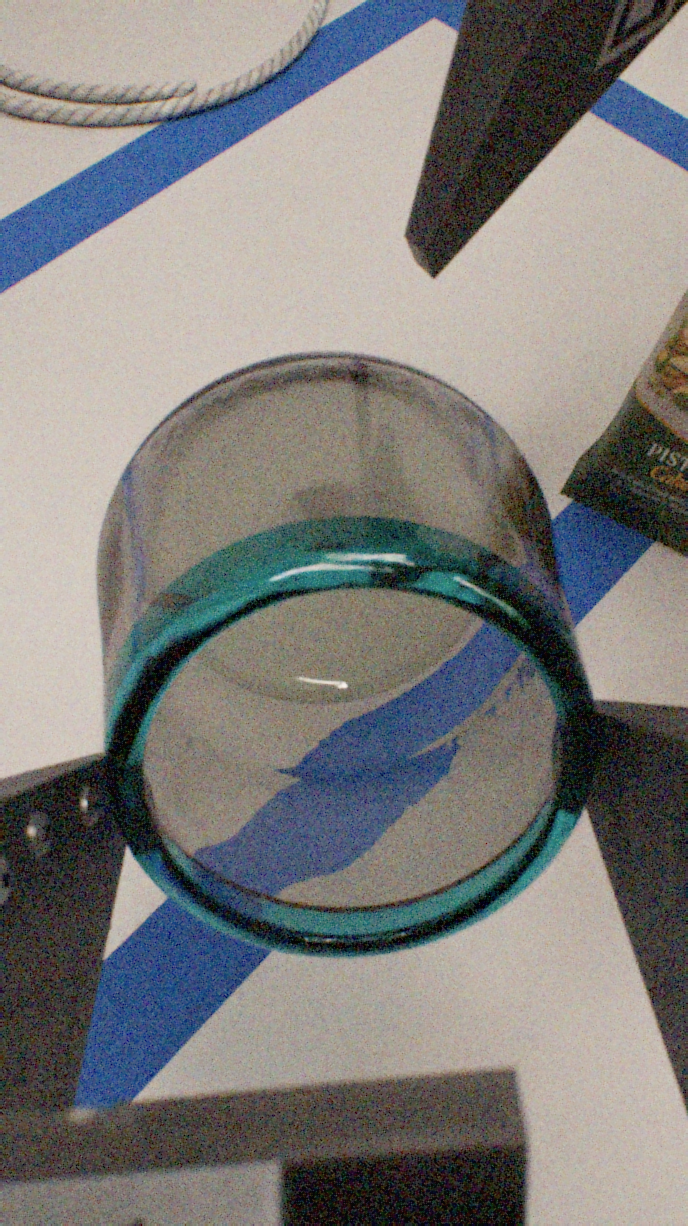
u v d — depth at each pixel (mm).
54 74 433
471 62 137
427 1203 53
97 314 370
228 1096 52
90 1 459
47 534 324
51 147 411
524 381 370
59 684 299
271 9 467
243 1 468
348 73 449
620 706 138
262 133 425
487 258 400
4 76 421
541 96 144
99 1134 52
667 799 104
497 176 154
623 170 432
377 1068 256
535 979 270
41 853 118
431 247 156
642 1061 262
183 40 451
